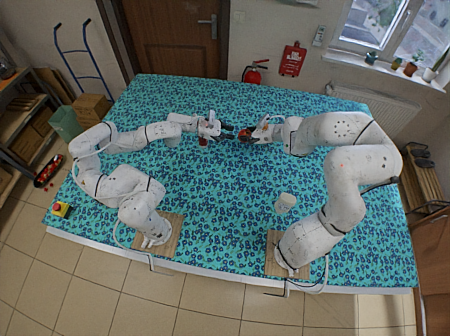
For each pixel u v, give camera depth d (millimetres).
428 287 1127
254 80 1541
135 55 1841
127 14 1510
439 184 1502
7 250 1393
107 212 888
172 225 851
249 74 1536
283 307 1280
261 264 779
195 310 1270
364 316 1208
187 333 1185
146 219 598
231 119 1231
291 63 1465
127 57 1803
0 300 1156
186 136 1149
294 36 1323
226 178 1000
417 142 1856
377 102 1481
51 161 1874
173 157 1066
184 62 1866
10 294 1198
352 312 1232
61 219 857
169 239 817
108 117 1240
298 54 1386
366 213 897
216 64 1840
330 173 352
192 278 1390
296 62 1448
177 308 1274
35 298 1215
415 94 1423
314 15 1167
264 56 1507
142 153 1079
